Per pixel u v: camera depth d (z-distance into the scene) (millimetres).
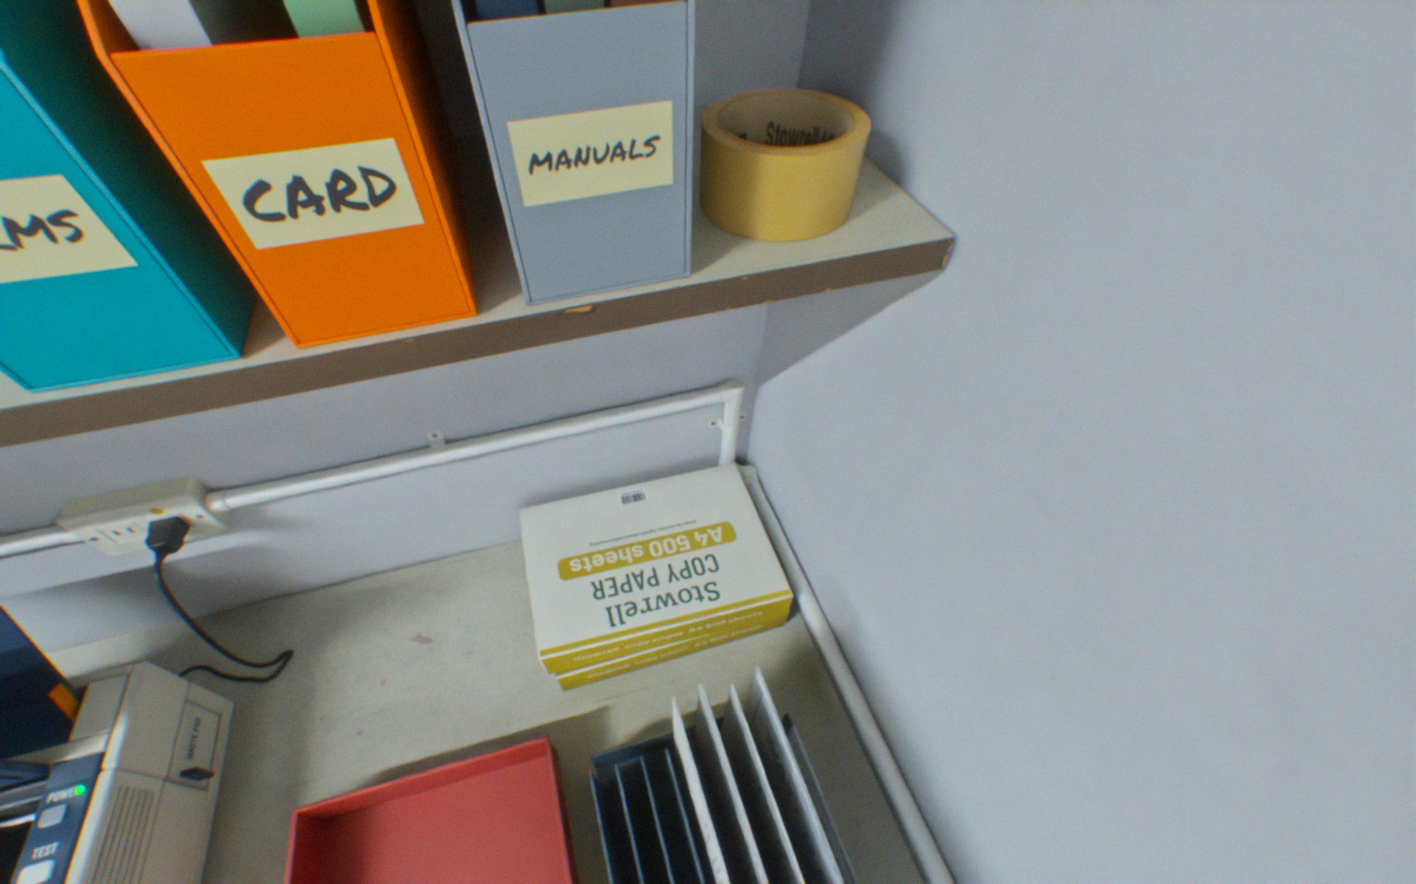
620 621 662
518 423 681
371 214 249
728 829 546
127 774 543
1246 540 233
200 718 648
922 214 355
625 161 261
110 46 195
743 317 652
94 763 533
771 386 695
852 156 313
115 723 559
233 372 279
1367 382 189
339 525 730
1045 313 298
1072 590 322
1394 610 196
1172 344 242
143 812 550
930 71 336
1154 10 223
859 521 554
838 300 496
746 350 692
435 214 256
